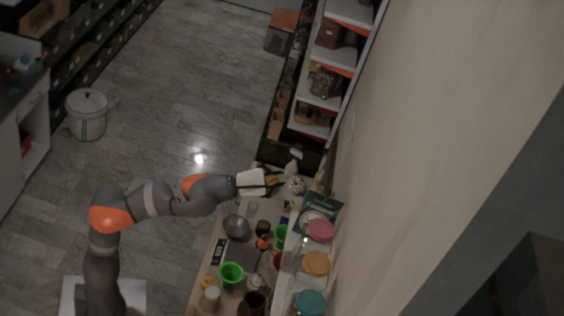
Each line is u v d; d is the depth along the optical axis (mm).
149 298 3317
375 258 1482
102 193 1926
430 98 1401
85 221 3630
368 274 1503
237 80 5390
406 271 1185
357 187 2049
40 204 3627
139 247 3592
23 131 3774
